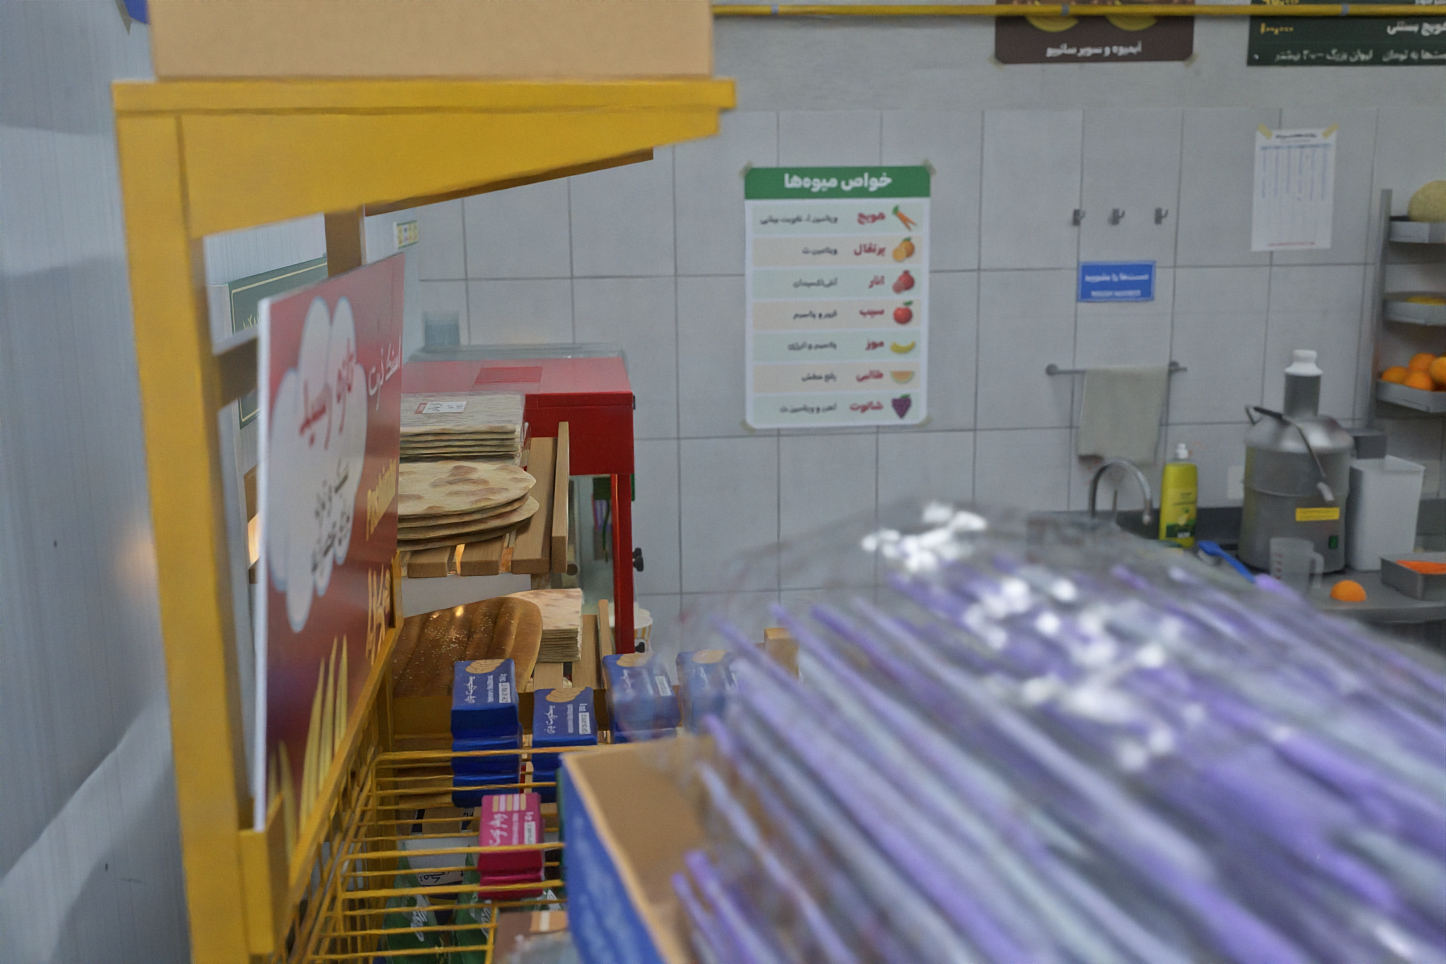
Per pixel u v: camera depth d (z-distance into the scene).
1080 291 3.577
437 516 1.431
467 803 1.198
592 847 0.593
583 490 3.560
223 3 0.674
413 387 2.164
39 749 0.979
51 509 1.014
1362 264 3.640
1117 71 3.486
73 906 1.033
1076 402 3.638
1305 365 3.360
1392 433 3.739
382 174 0.696
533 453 1.940
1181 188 3.554
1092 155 3.516
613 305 3.475
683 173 3.429
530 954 0.904
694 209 3.448
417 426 1.709
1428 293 3.648
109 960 1.106
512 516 1.467
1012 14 3.390
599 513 3.575
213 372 0.734
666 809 0.671
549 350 3.482
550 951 0.907
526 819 1.089
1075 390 3.631
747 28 3.381
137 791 1.187
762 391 3.548
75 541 1.060
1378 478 3.368
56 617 1.018
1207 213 3.573
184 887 1.314
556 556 1.389
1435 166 3.605
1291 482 3.333
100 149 1.144
